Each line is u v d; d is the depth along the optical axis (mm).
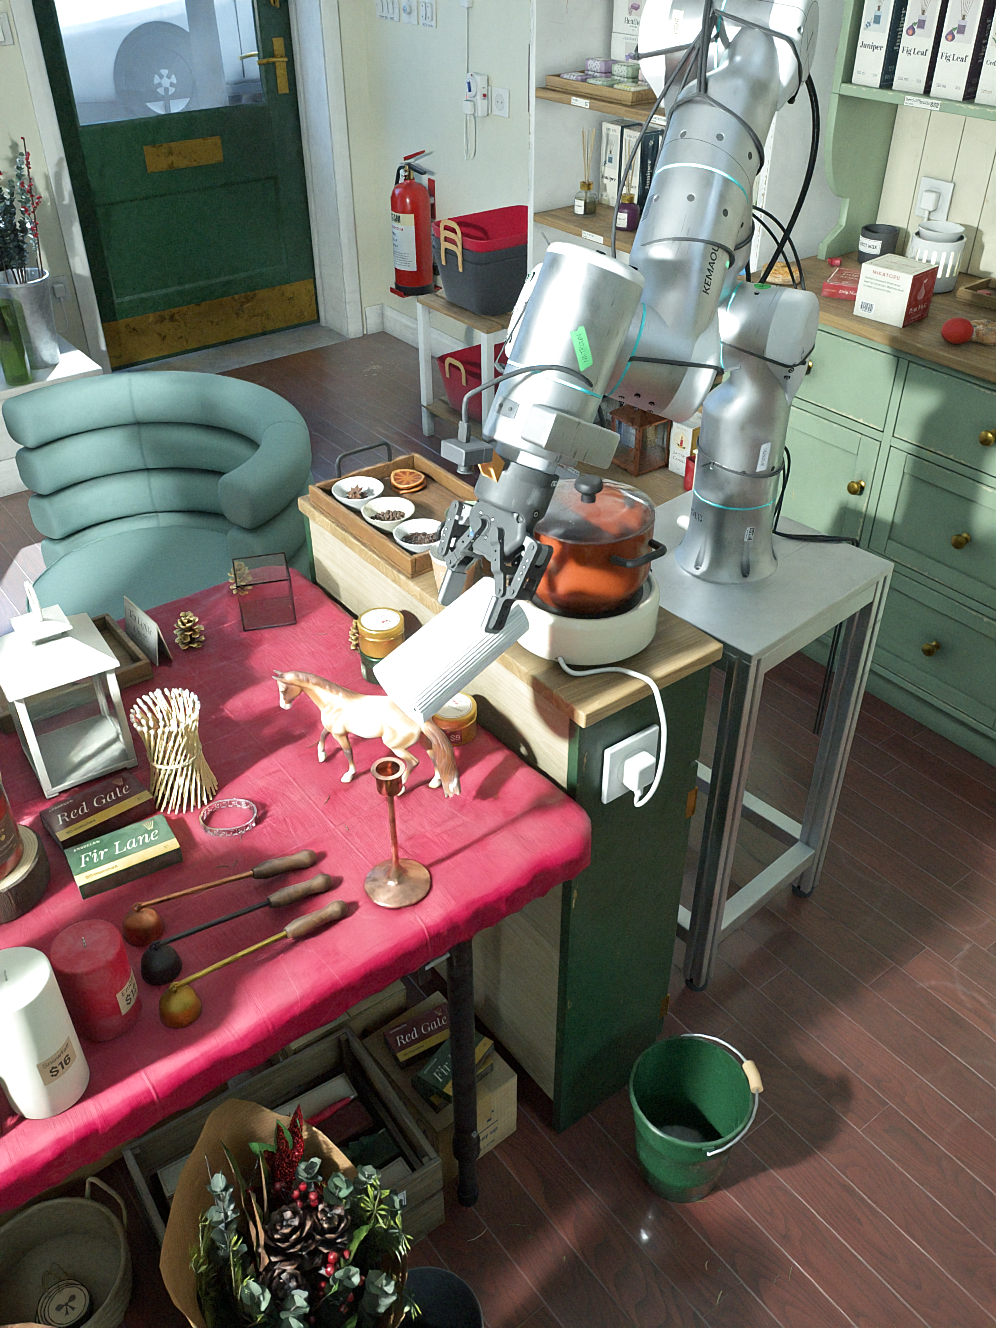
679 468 3412
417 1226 1605
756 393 1531
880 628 2569
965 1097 1827
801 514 2635
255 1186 1082
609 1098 1825
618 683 1304
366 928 1161
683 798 1507
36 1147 966
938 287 2435
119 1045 1047
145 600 2191
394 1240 1098
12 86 3494
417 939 1159
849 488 2443
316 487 1639
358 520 1559
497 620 1104
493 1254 1623
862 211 2647
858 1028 1933
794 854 2077
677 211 1140
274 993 1095
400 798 1319
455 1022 1414
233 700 1471
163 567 2289
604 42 3058
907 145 2561
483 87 3643
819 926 2116
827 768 1979
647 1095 1718
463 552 1135
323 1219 1057
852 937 2095
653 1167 1647
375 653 1469
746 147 1153
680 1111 1765
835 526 2566
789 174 2539
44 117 3574
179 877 1218
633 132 3051
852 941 2087
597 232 3017
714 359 1142
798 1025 1938
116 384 2299
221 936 1152
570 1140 1766
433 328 4438
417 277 4181
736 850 2277
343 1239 1056
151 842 1230
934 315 2332
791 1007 1968
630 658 1344
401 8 3879
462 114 3825
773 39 1172
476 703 1461
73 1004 1019
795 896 2177
